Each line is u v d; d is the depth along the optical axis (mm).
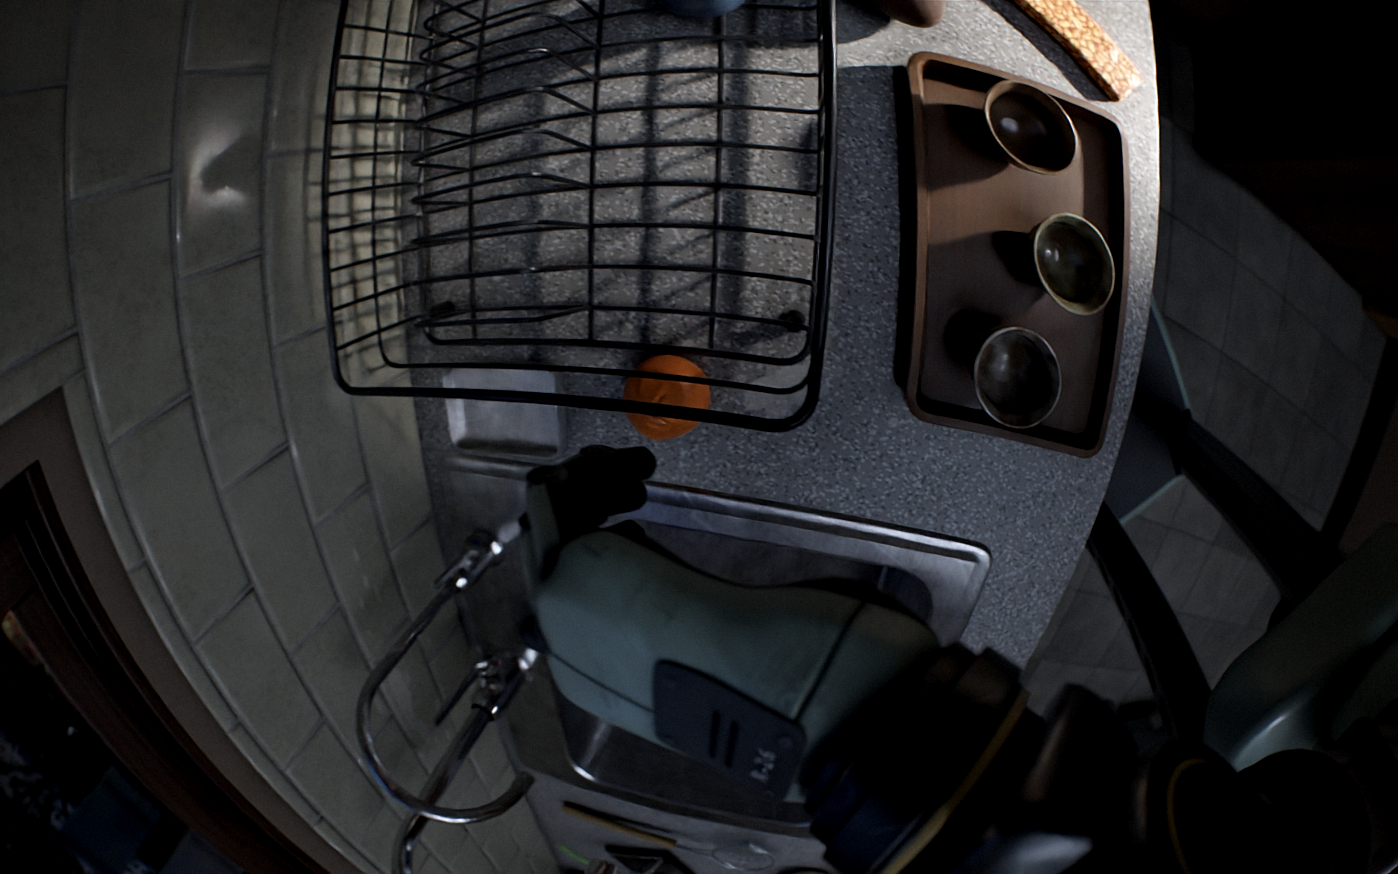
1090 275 211
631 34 223
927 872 80
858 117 229
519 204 323
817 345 215
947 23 156
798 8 173
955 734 82
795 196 277
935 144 219
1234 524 490
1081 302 214
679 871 832
